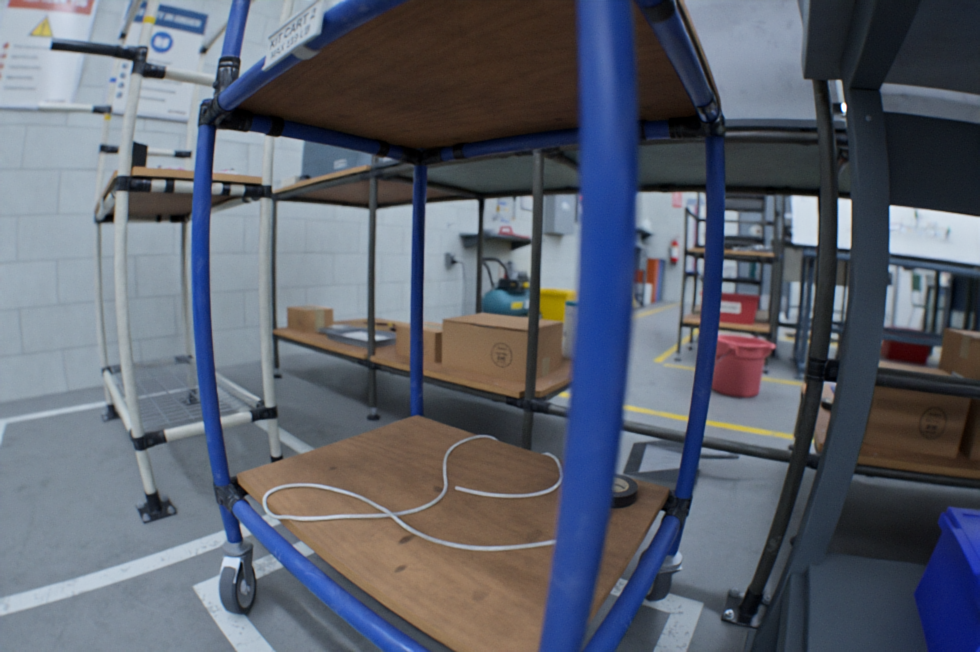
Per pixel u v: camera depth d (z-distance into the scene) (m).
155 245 1.716
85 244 1.422
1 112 0.947
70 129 1.253
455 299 3.635
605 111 0.172
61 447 0.933
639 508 0.533
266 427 1.361
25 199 1.142
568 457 0.201
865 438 0.682
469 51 0.401
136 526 0.701
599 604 0.365
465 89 0.510
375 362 1.475
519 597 0.372
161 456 1.037
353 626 0.353
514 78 0.469
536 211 1.050
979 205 0.282
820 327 0.492
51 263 1.294
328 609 0.604
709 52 0.771
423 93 0.524
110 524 0.677
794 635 0.331
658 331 3.855
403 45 0.384
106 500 0.757
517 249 4.331
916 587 0.309
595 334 0.186
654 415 1.625
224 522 0.564
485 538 0.474
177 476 0.949
